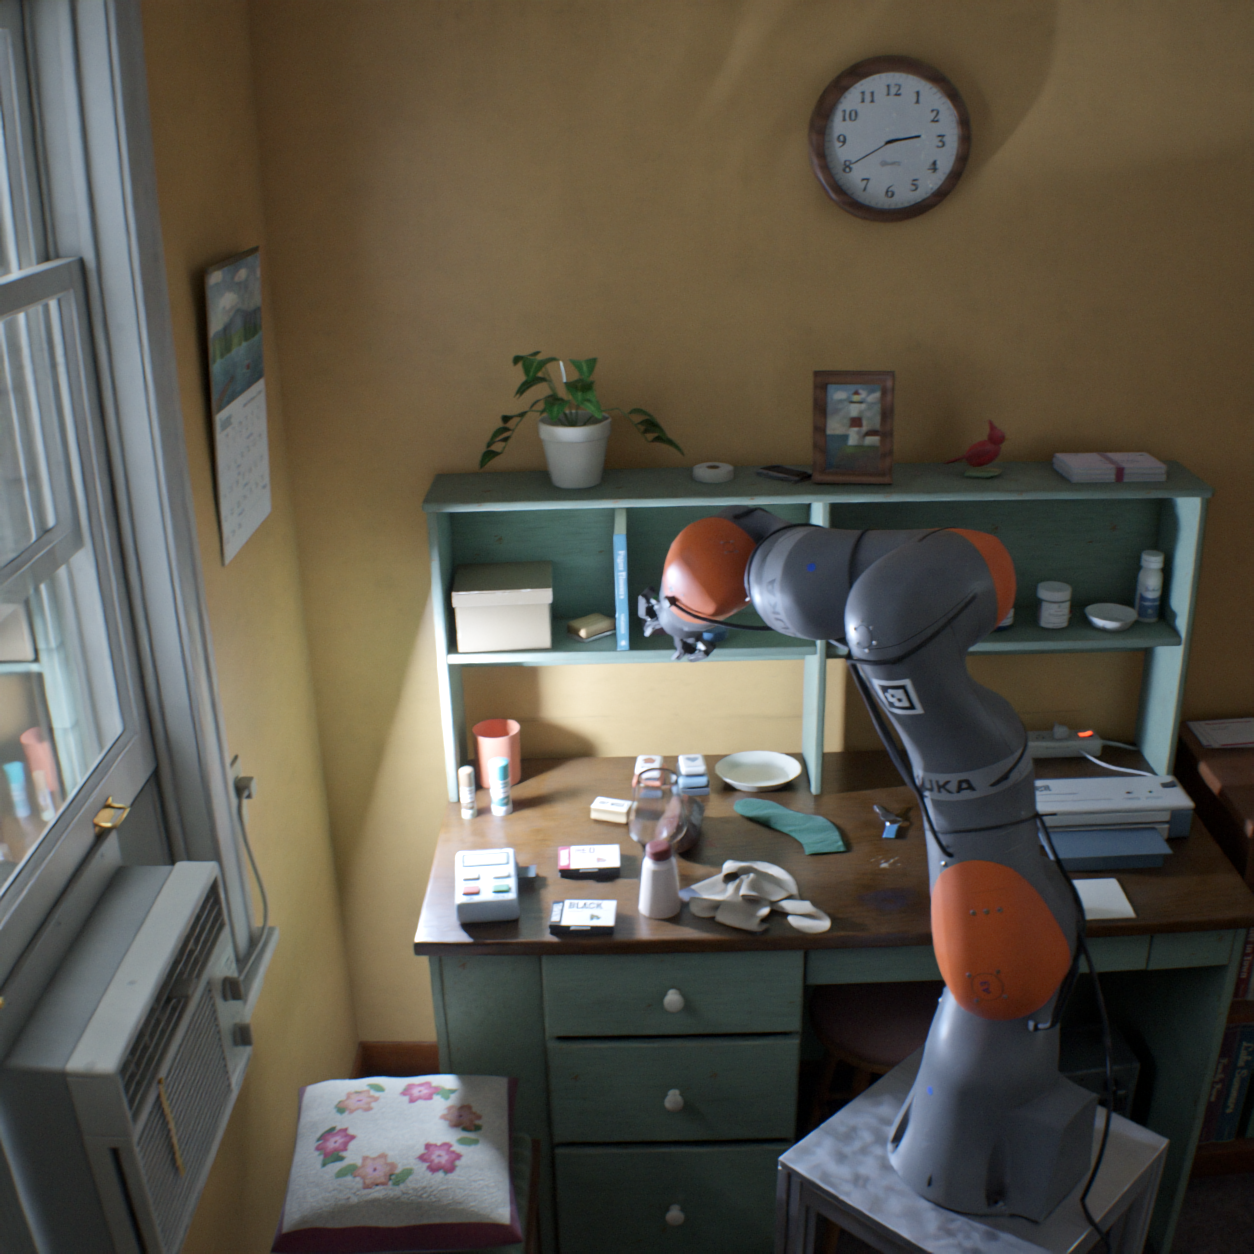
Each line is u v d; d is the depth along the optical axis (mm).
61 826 1549
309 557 2448
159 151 1714
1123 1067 2289
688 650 2075
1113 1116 1794
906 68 2067
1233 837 2228
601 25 2109
